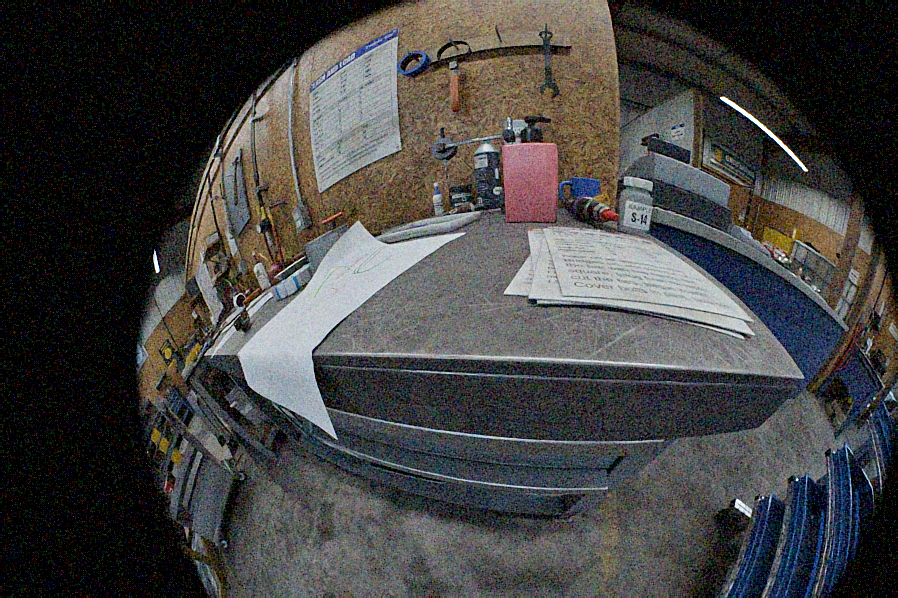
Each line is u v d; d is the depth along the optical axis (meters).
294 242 0.566
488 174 0.384
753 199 1.962
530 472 0.226
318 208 0.481
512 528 0.716
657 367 0.067
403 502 0.770
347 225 0.209
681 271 0.131
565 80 0.219
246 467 0.650
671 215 0.354
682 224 0.360
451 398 0.092
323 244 0.184
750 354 0.070
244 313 0.150
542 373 0.075
